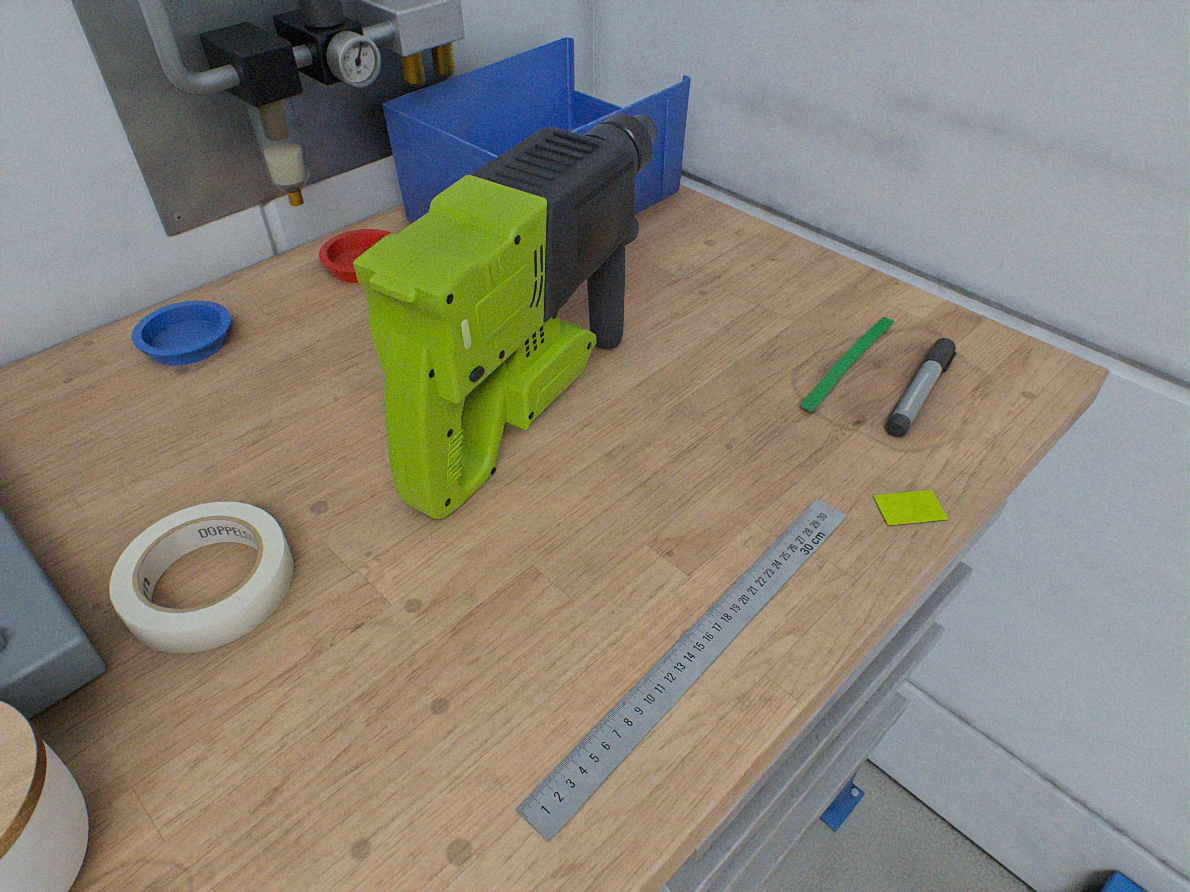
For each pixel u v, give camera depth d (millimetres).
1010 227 803
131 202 770
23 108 678
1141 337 768
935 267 879
